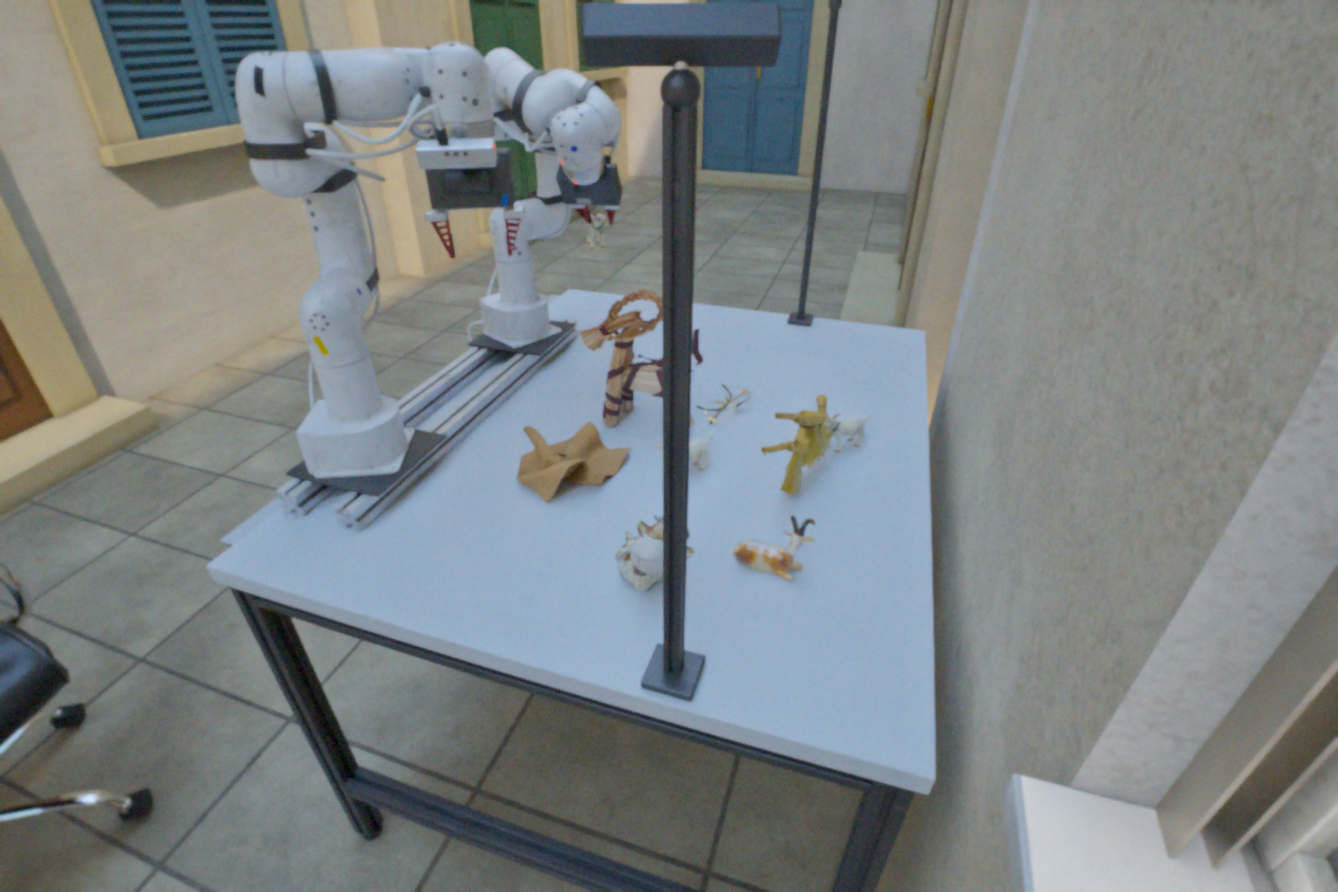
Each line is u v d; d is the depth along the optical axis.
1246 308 0.309
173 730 1.501
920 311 2.450
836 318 3.689
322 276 0.939
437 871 1.251
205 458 2.489
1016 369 0.765
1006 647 0.609
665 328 0.510
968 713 0.701
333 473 0.993
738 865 1.263
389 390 2.961
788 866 1.260
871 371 1.404
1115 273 0.495
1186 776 0.372
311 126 0.854
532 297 1.404
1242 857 0.371
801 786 1.399
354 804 1.215
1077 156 0.649
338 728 1.139
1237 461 0.297
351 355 0.930
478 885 1.230
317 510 0.999
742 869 1.256
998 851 0.520
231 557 0.908
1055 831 0.389
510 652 0.770
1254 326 0.300
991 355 0.929
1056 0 0.859
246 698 1.580
